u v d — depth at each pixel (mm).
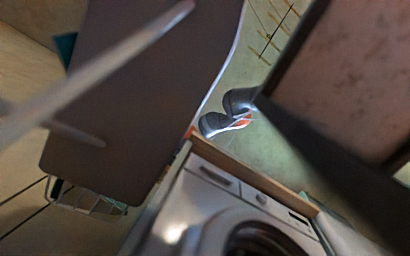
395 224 74
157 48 520
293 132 182
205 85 565
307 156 142
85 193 729
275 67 408
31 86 1334
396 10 397
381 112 488
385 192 82
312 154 138
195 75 552
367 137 517
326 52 421
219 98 2148
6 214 719
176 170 469
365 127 504
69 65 534
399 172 1838
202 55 531
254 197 670
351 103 474
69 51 525
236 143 2408
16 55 1512
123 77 548
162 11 488
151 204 341
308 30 377
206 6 486
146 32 352
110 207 765
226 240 367
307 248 527
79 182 694
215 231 356
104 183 701
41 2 1745
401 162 524
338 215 2368
